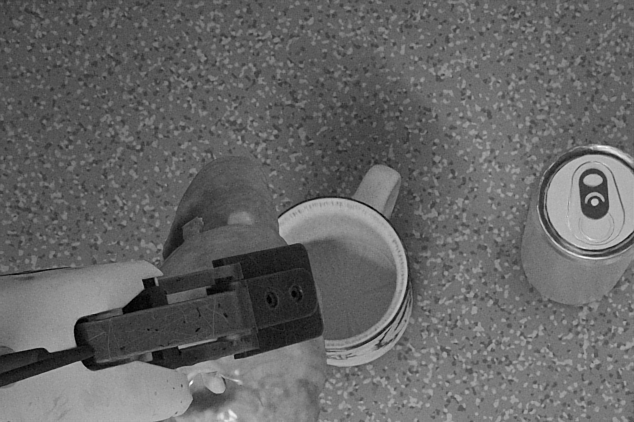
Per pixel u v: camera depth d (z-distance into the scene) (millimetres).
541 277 794
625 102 856
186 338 431
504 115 855
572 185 706
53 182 853
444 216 851
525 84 857
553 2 861
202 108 856
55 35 859
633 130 855
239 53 858
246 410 511
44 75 857
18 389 408
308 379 523
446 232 850
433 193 852
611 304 847
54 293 422
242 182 553
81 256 849
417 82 857
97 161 853
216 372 513
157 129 855
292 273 499
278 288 493
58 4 861
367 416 842
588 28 859
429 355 845
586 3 861
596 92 856
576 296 807
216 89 857
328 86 857
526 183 852
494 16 860
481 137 854
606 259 705
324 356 529
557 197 705
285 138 854
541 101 856
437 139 854
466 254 849
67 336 422
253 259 495
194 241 536
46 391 415
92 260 849
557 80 857
